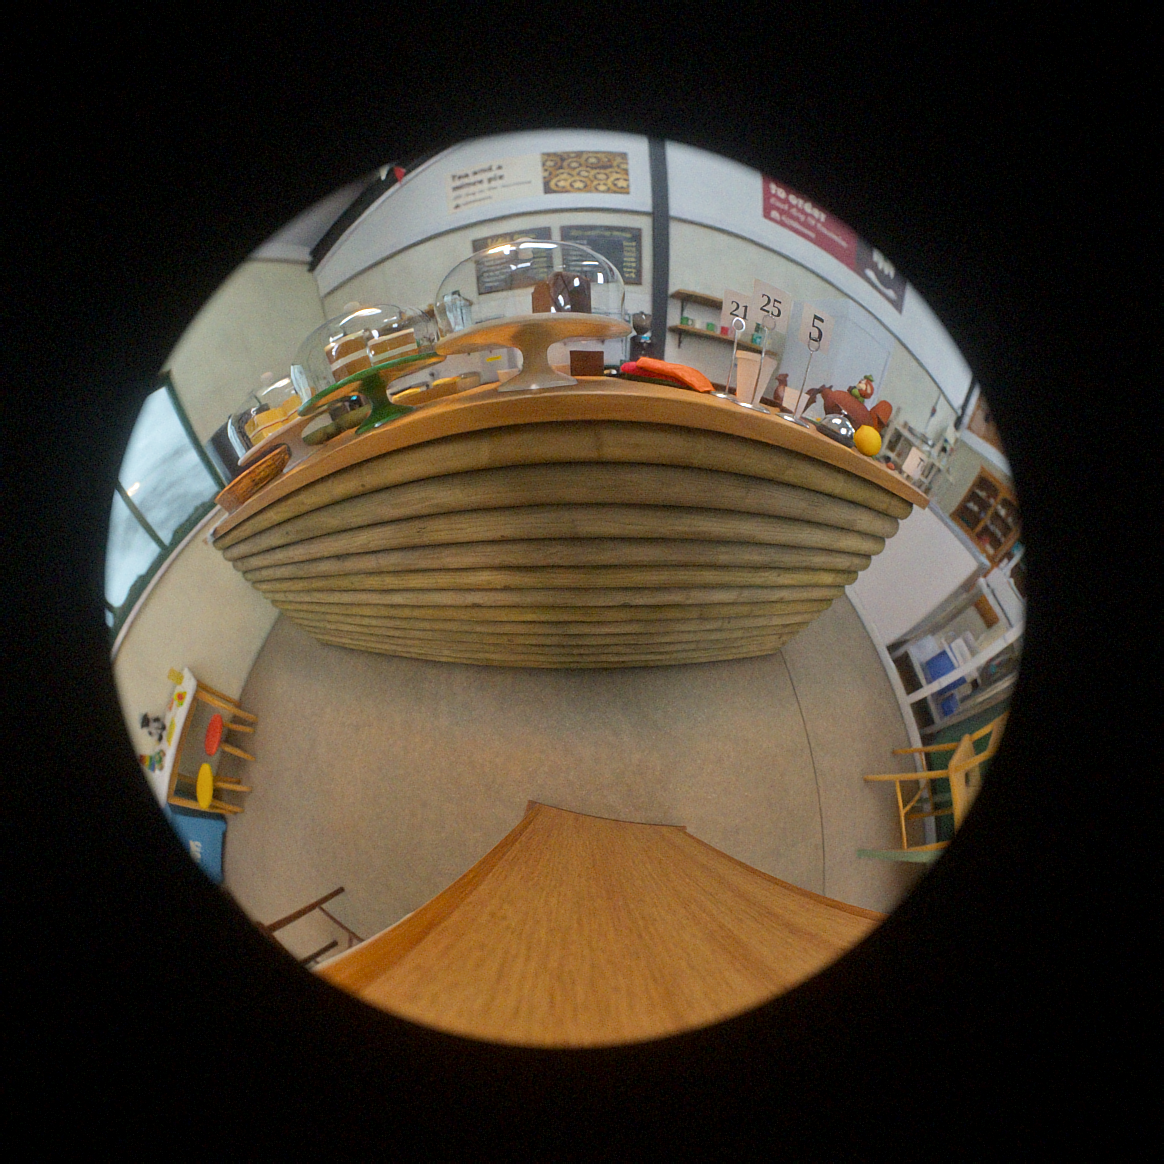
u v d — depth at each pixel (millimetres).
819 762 541
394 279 772
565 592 566
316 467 260
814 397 361
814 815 409
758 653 866
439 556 472
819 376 854
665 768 679
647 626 670
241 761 459
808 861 291
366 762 671
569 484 346
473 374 1575
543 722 822
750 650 832
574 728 803
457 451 299
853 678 718
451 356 1506
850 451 199
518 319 164
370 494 361
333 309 771
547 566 513
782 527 371
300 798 480
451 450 298
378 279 716
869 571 872
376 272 650
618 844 326
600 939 74
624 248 743
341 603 671
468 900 100
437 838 522
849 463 213
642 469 330
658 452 296
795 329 816
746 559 442
